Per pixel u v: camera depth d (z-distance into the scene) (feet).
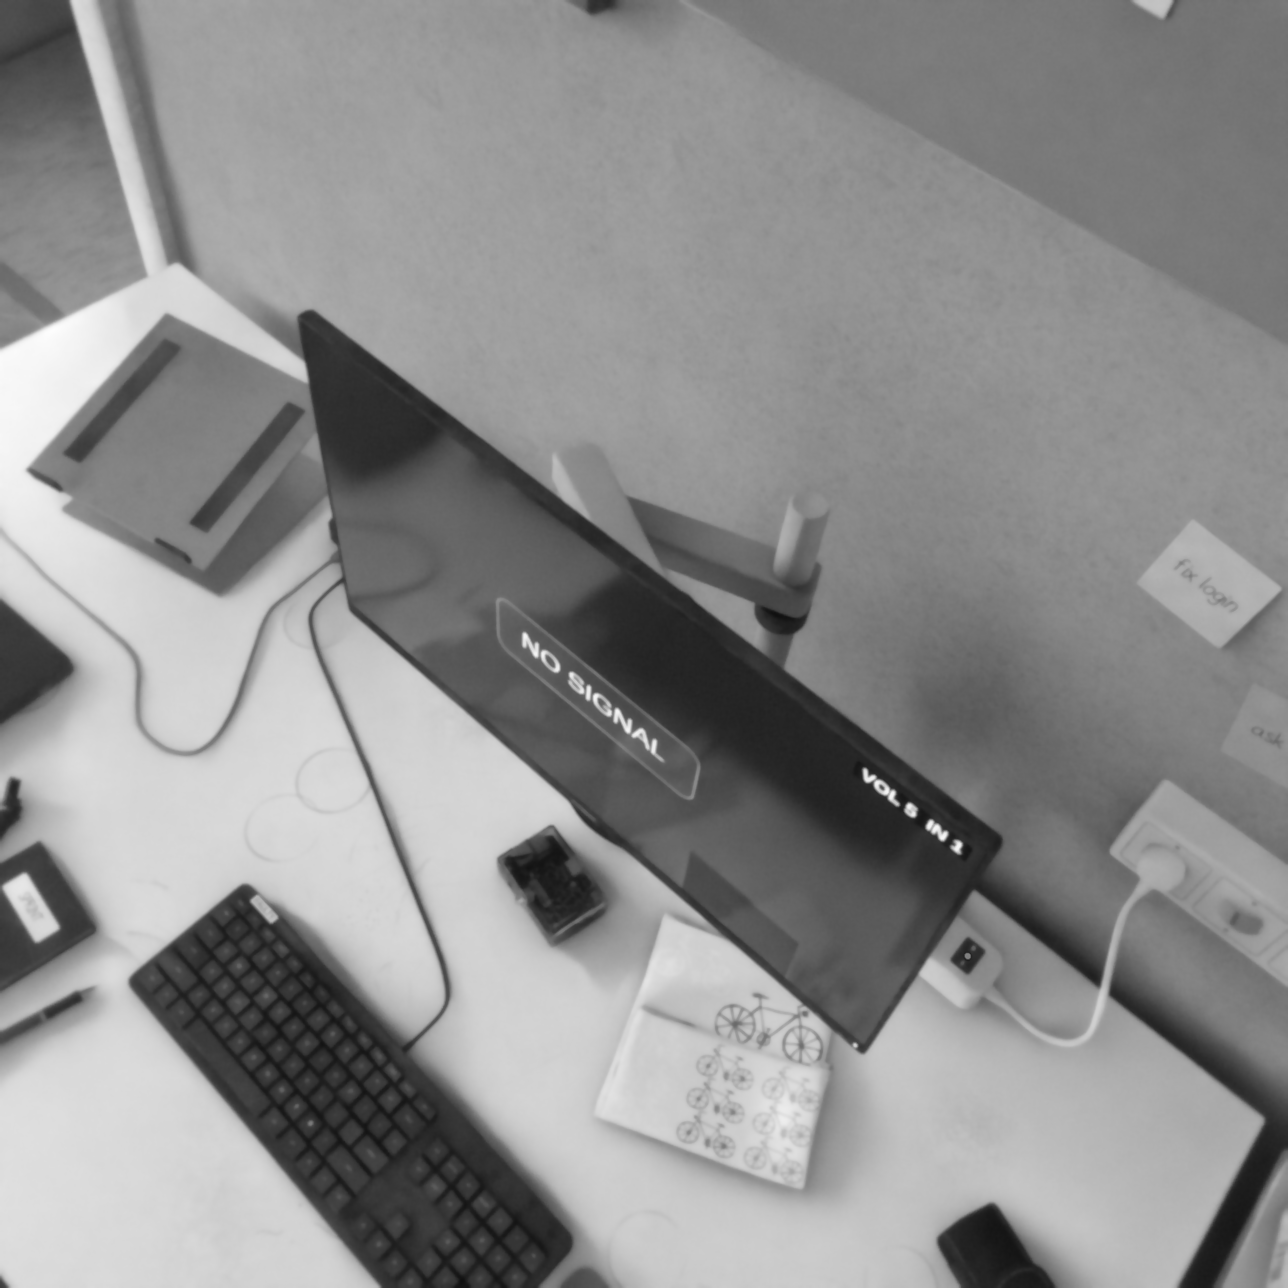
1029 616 3.516
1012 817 4.094
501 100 3.742
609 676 3.048
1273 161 2.301
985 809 4.166
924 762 4.242
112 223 9.179
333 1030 3.606
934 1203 3.601
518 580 3.075
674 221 3.551
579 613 2.964
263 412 4.552
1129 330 2.798
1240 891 3.385
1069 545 3.271
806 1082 3.693
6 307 8.553
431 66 3.865
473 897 3.972
